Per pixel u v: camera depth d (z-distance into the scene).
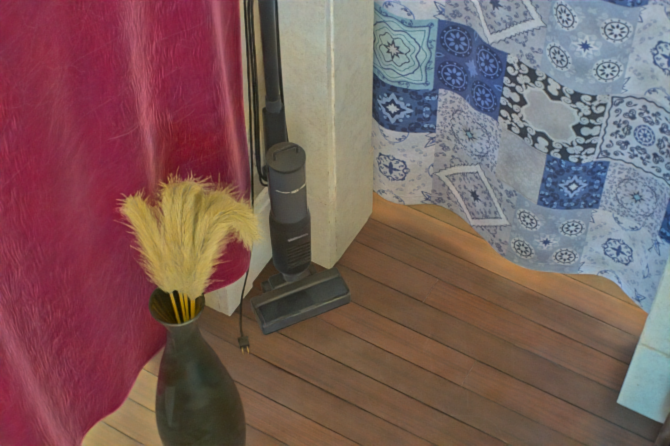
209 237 2.078
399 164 2.948
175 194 2.125
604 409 2.739
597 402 2.751
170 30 2.101
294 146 2.541
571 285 2.958
